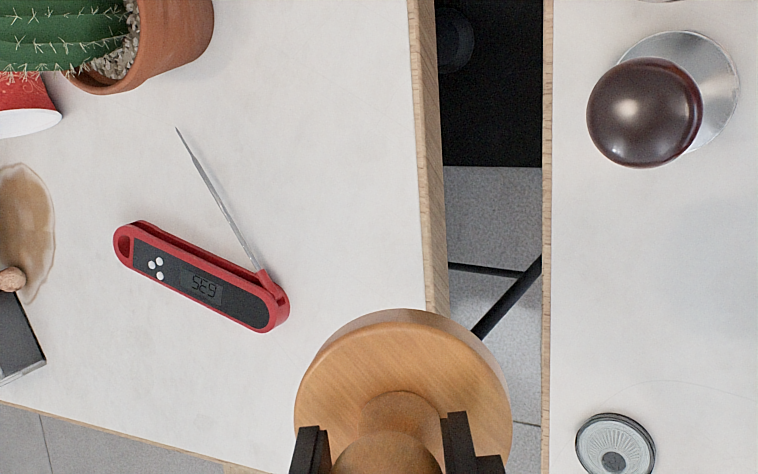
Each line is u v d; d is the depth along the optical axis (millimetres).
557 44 379
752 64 339
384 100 437
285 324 526
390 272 469
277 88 471
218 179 518
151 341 603
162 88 519
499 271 1030
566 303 417
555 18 376
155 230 557
